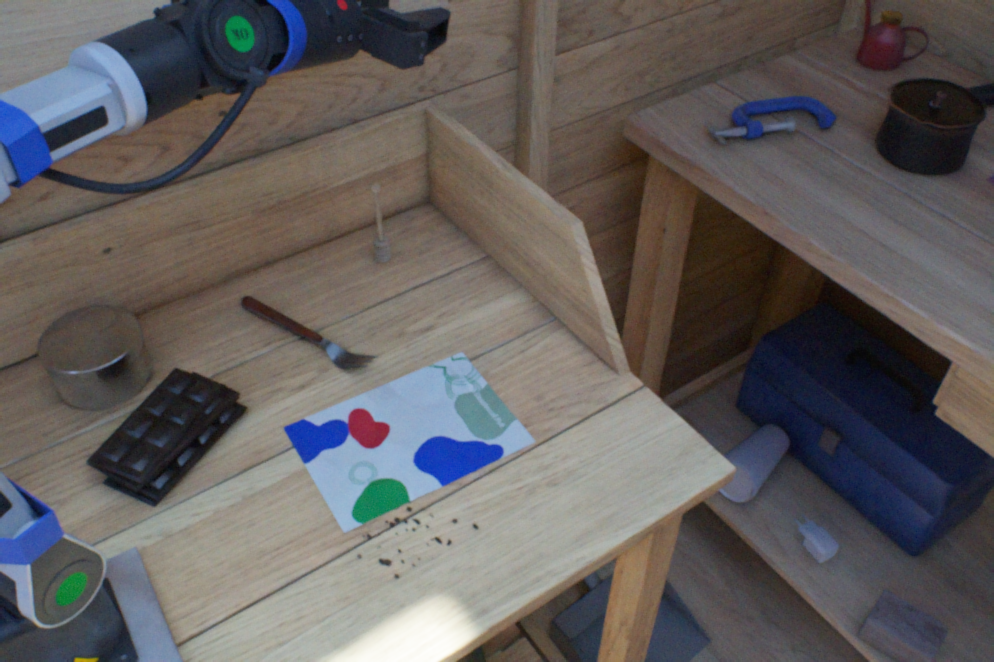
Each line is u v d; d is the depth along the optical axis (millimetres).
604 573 1787
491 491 881
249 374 987
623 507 870
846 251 1121
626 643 1119
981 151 1287
